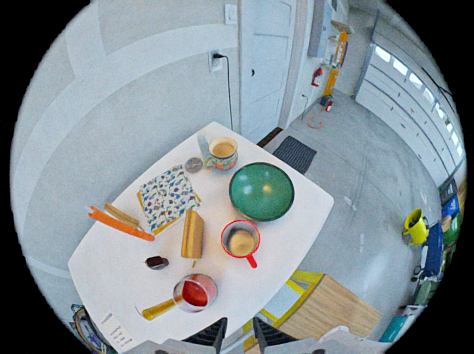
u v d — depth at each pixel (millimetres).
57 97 107
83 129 264
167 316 221
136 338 137
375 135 1979
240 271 307
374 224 1089
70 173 271
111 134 378
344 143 1767
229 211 396
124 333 132
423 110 952
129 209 391
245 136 1155
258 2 409
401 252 784
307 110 2198
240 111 920
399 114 1833
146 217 376
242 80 719
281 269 306
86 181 354
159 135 573
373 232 1041
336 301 231
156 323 199
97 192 422
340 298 233
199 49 427
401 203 1163
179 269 304
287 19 647
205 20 326
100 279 235
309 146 1703
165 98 484
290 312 254
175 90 494
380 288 641
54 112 121
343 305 216
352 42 1626
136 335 146
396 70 1123
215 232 364
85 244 291
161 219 375
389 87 1659
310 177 1451
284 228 366
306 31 739
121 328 142
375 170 1498
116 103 330
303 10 540
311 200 407
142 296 243
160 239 346
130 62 272
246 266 314
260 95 1164
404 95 1360
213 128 588
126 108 375
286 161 1560
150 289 261
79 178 318
